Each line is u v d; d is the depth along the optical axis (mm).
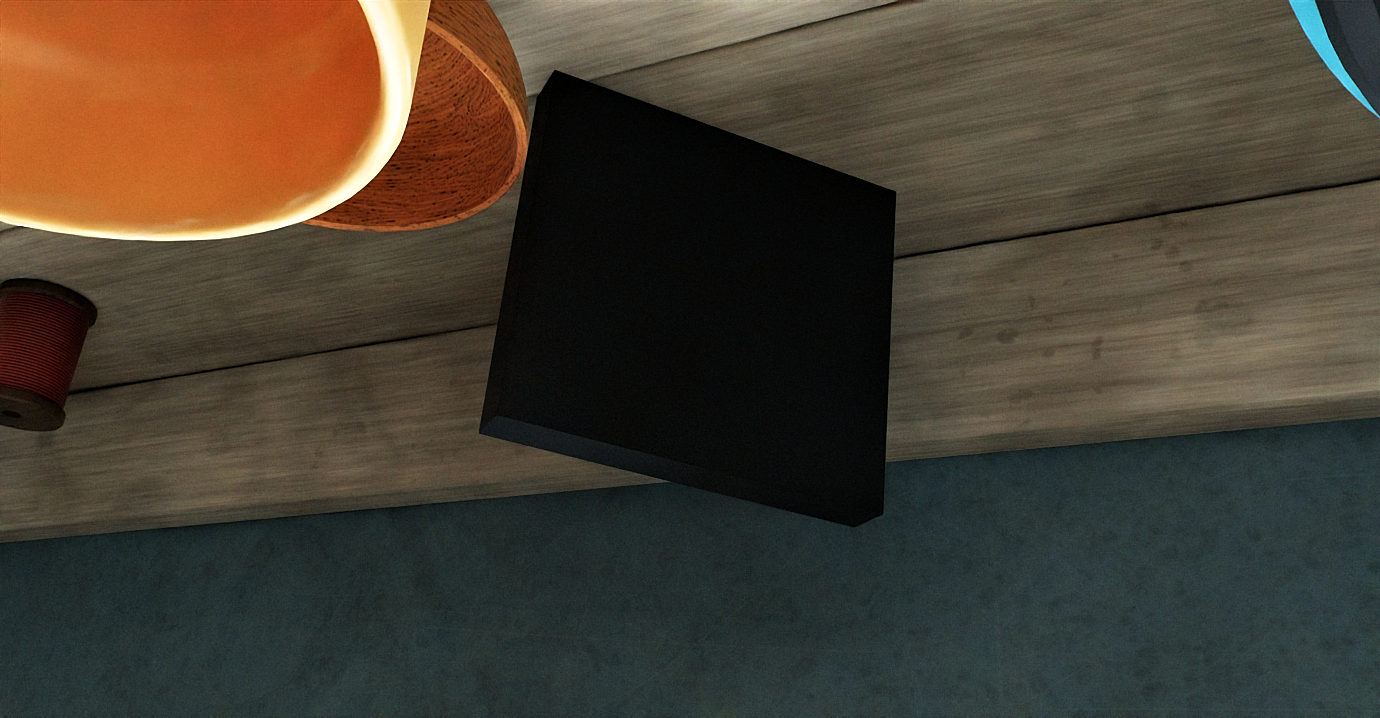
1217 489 435
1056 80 401
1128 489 448
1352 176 430
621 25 396
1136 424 437
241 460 626
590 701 513
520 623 543
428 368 593
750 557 505
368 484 581
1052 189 453
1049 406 448
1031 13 375
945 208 470
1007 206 465
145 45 273
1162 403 430
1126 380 439
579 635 527
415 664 560
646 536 531
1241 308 430
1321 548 413
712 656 496
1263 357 421
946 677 451
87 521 663
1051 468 464
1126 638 429
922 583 469
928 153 441
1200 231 448
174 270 572
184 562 652
